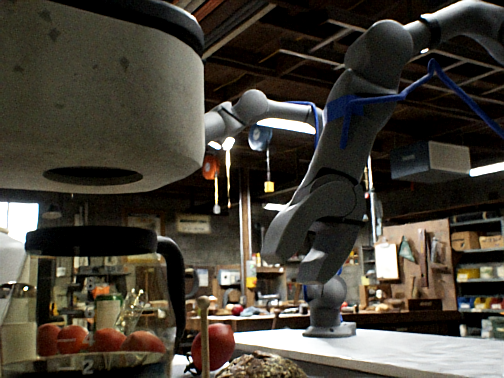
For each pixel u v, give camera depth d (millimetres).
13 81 361
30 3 375
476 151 6866
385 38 721
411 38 735
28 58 369
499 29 818
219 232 8936
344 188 671
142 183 506
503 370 704
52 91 373
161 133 412
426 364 760
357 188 676
